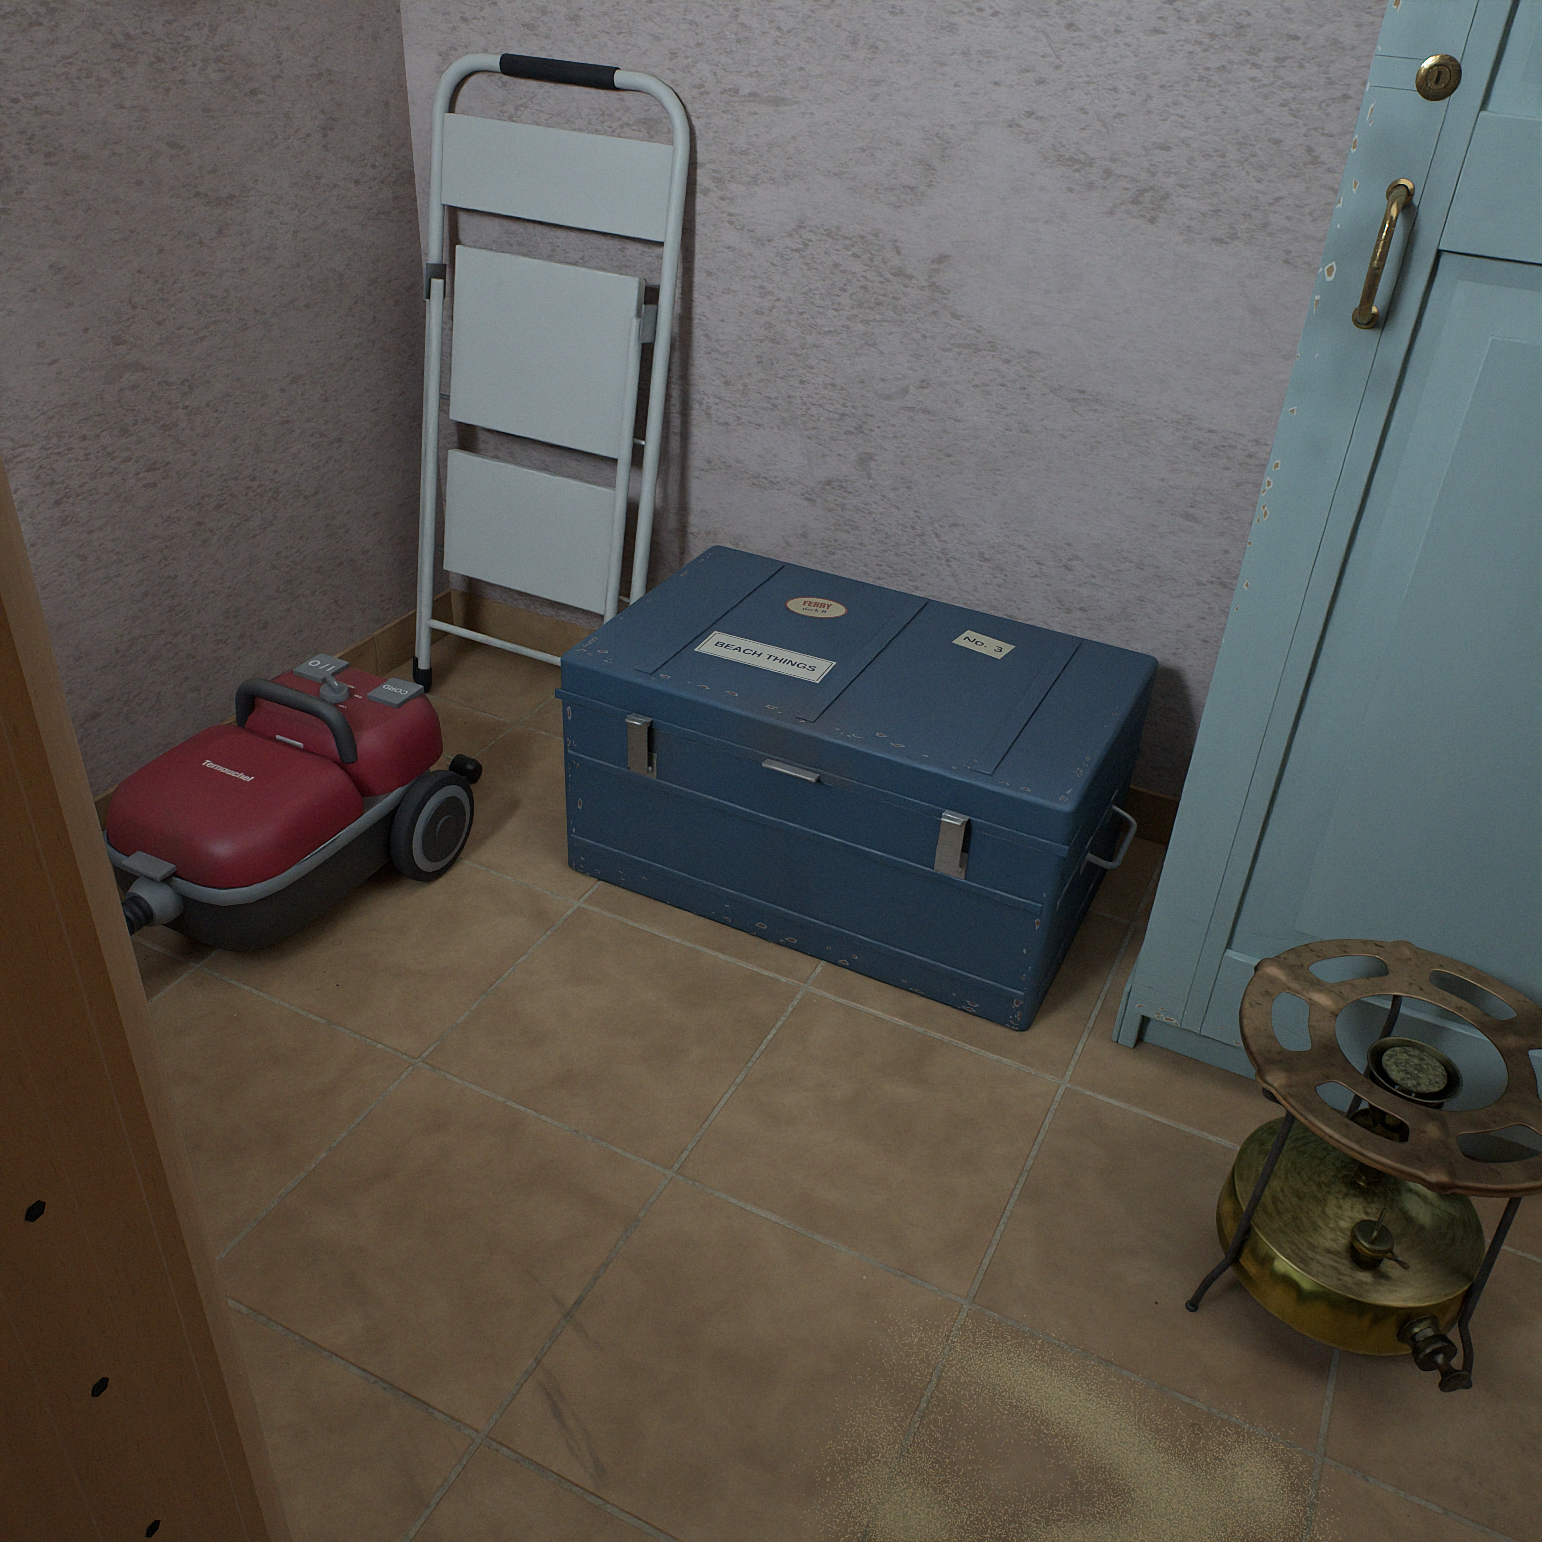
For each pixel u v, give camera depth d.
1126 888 1.913
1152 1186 1.474
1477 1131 1.128
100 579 1.733
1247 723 1.360
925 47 1.635
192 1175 0.345
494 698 2.249
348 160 1.907
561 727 2.186
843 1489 1.179
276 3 1.725
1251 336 1.629
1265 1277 1.278
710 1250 1.375
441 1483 1.164
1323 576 1.258
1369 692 1.295
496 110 1.923
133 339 1.676
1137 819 2.002
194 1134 1.462
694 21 1.742
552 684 2.298
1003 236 1.700
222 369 1.812
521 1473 1.175
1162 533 1.791
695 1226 1.398
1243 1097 1.591
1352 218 1.112
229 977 1.667
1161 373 1.695
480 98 1.925
